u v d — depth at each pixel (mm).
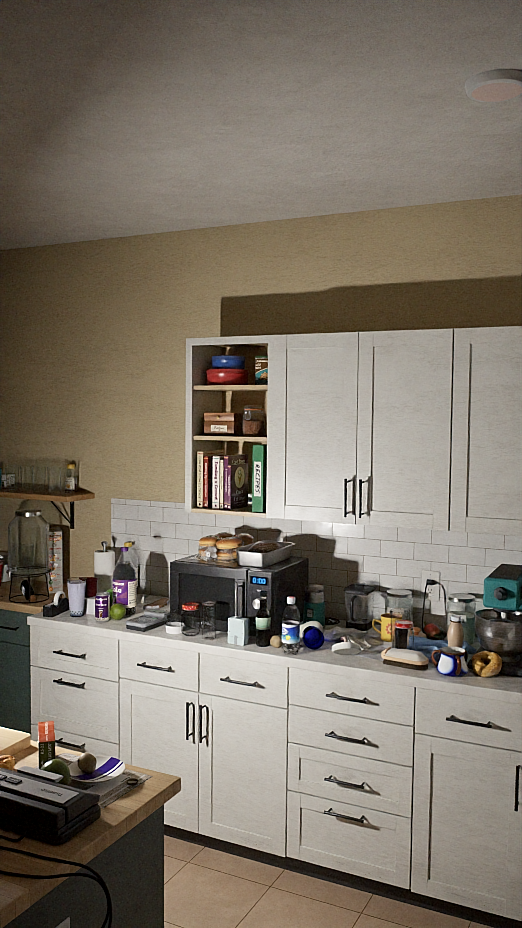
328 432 3324
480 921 2926
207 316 3924
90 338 4243
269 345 3438
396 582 3554
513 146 2672
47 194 3325
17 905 1544
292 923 2924
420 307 3458
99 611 3583
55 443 4380
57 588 4167
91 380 4253
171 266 4002
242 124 2498
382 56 2009
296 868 3251
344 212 3582
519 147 2681
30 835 1754
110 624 3562
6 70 2109
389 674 2925
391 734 2950
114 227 3915
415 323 3471
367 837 3019
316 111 2384
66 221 3797
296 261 3703
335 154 2779
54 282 4332
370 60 2033
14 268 4452
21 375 4465
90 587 3776
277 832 3179
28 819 1754
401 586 3545
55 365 4355
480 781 2820
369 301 3558
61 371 4339
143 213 3634
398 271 3493
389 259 3509
